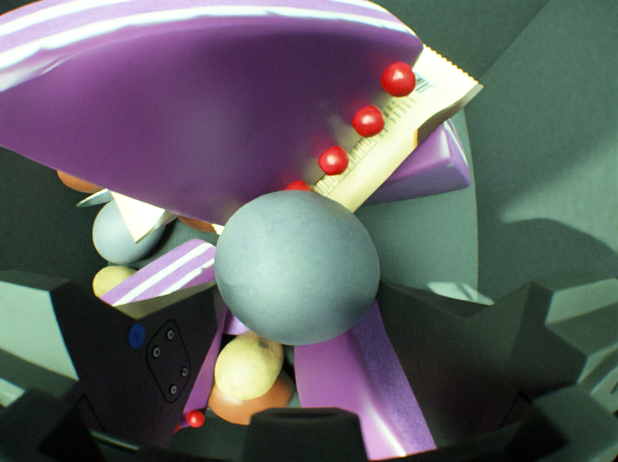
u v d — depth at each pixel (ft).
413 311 0.261
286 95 0.234
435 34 0.538
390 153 0.408
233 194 0.336
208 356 0.519
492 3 0.390
